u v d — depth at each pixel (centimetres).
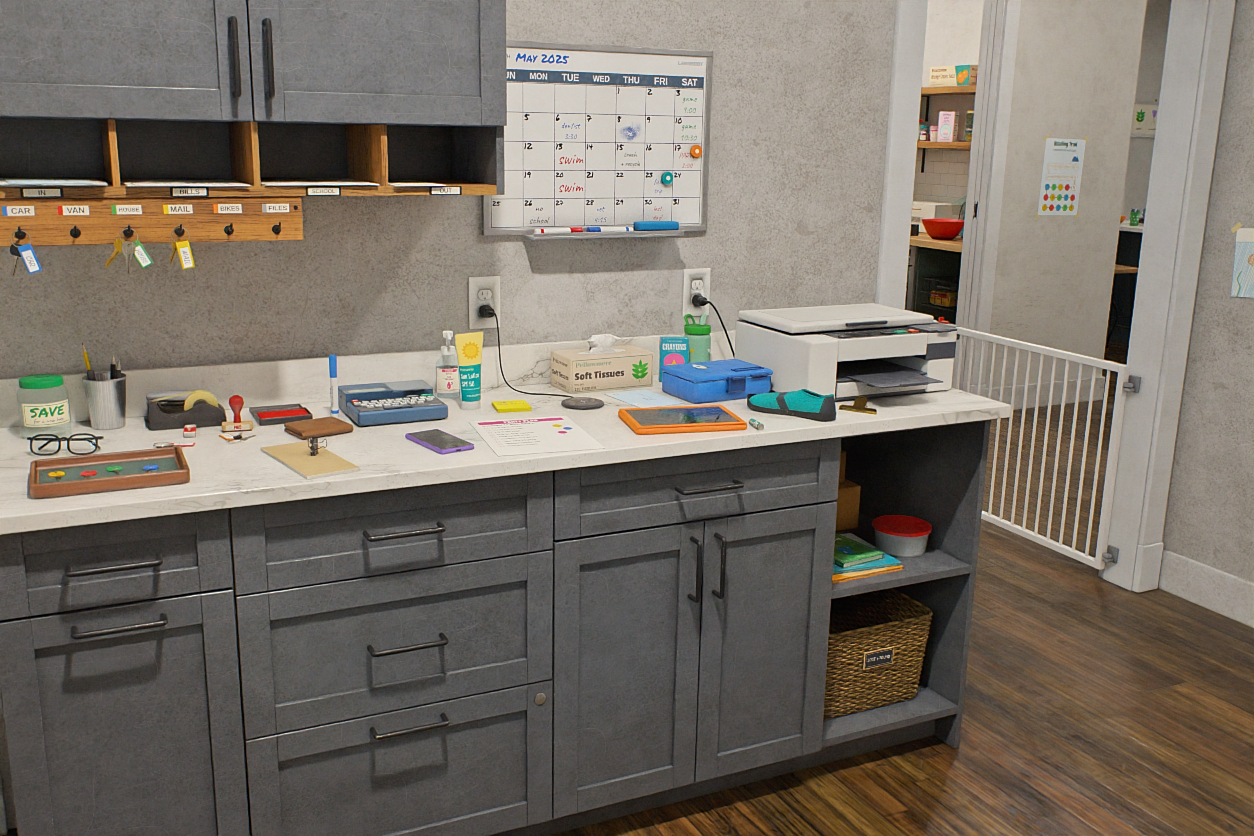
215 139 242.0
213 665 206.0
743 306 309.0
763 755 267.0
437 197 266.4
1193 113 365.6
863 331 280.0
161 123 236.9
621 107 279.8
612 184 283.2
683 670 251.5
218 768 210.7
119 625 197.4
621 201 285.3
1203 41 360.5
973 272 643.6
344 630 216.3
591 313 290.0
